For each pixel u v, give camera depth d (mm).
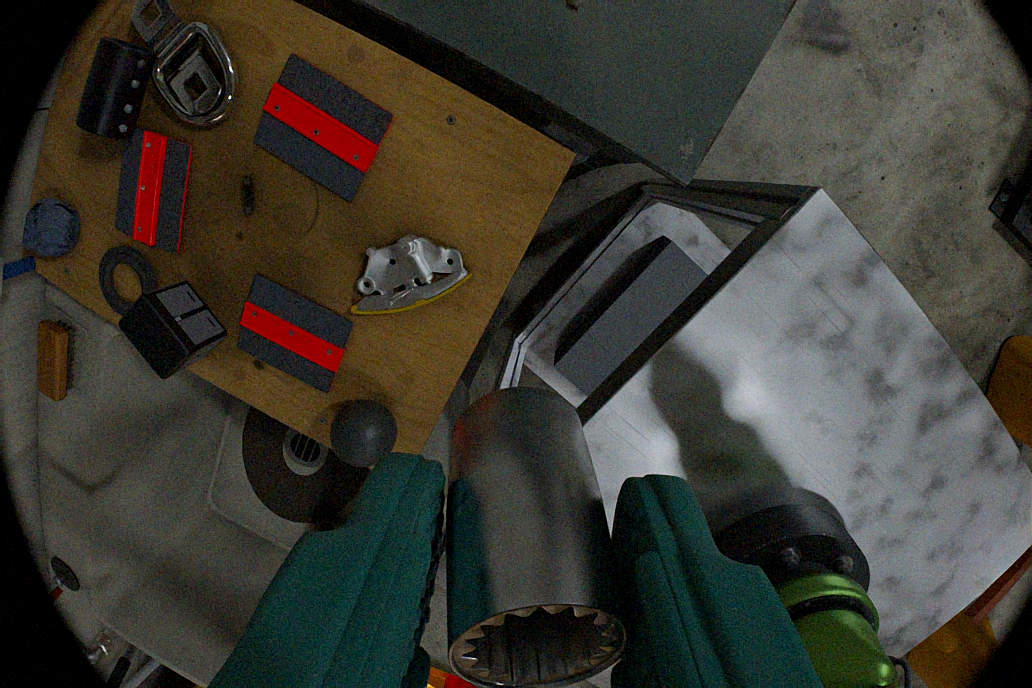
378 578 55
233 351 448
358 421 408
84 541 610
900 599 517
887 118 1138
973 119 1116
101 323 492
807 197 389
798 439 455
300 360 443
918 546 491
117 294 433
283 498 941
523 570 66
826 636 368
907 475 462
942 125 1130
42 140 389
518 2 339
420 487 74
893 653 547
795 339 424
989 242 1214
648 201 1111
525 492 77
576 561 69
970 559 495
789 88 1135
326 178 389
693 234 1118
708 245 1124
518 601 63
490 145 378
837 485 469
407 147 382
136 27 336
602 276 1161
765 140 1179
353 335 436
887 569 502
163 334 384
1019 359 1230
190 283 429
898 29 1066
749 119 1166
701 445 462
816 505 478
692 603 56
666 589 58
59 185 404
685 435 460
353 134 373
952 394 432
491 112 371
